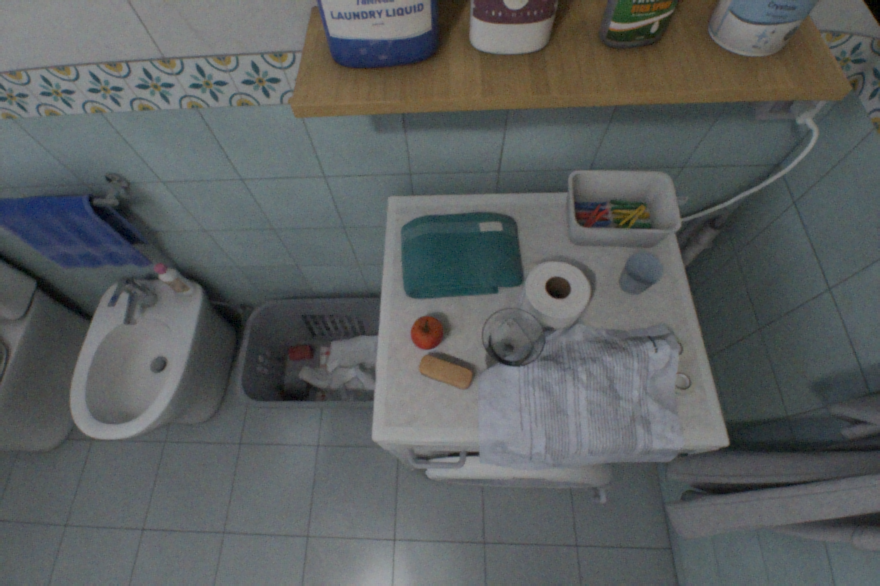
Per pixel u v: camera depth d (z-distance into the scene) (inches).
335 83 22.21
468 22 23.52
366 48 21.34
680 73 20.81
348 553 55.71
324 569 55.13
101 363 53.79
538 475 33.97
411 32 20.75
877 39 25.12
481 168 37.23
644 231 30.65
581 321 31.28
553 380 28.24
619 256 33.27
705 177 37.42
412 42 21.21
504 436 28.25
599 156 35.55
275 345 64.24
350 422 62.74
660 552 53.34
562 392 28.16
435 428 28.88
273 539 56.99
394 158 36.42
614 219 34.09
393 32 20.65
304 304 59.61
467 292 32.12
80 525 59.32
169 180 39.61
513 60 22.00
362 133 34.01
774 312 36.39
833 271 30.64
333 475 59.85
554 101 21.09
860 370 28.52
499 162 36.52
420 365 29.39
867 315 28.01
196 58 28.37
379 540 56.09
